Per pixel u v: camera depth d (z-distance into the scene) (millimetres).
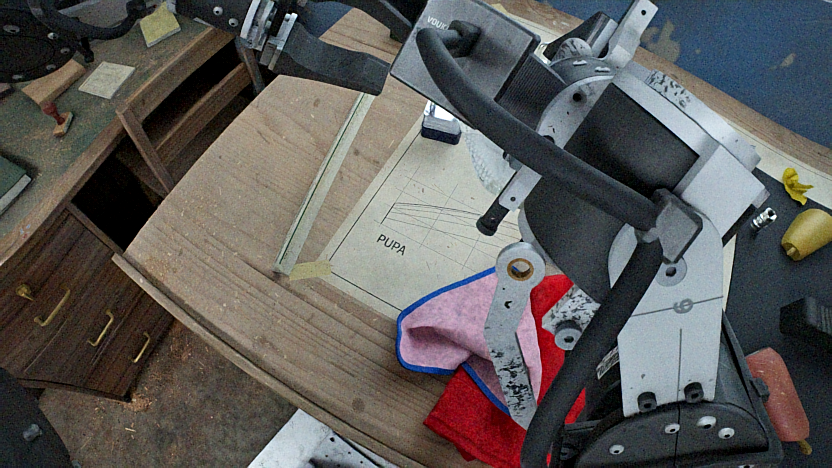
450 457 391
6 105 814
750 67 671
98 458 1068
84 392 949
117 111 716
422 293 476
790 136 641
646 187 90
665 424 101
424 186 544
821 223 494
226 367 1270
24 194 689
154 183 1073
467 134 353
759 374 393
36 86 819
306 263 488
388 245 503
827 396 410
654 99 88
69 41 177
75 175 716
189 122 928
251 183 539
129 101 731
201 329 429
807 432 369
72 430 1101
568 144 116
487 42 143
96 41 220
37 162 730
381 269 488
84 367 924
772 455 93
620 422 113
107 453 1078
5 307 666
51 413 1121
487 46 143
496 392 406
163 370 1242
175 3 200
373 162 560
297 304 464
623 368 101
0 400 150
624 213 76
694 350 93
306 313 460
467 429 386
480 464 388
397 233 511
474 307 461
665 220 75
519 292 112
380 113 602
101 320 945
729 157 74
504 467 382
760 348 439
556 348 418
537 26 724
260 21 215
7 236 640
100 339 920
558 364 415
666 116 85
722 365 111
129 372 1128
